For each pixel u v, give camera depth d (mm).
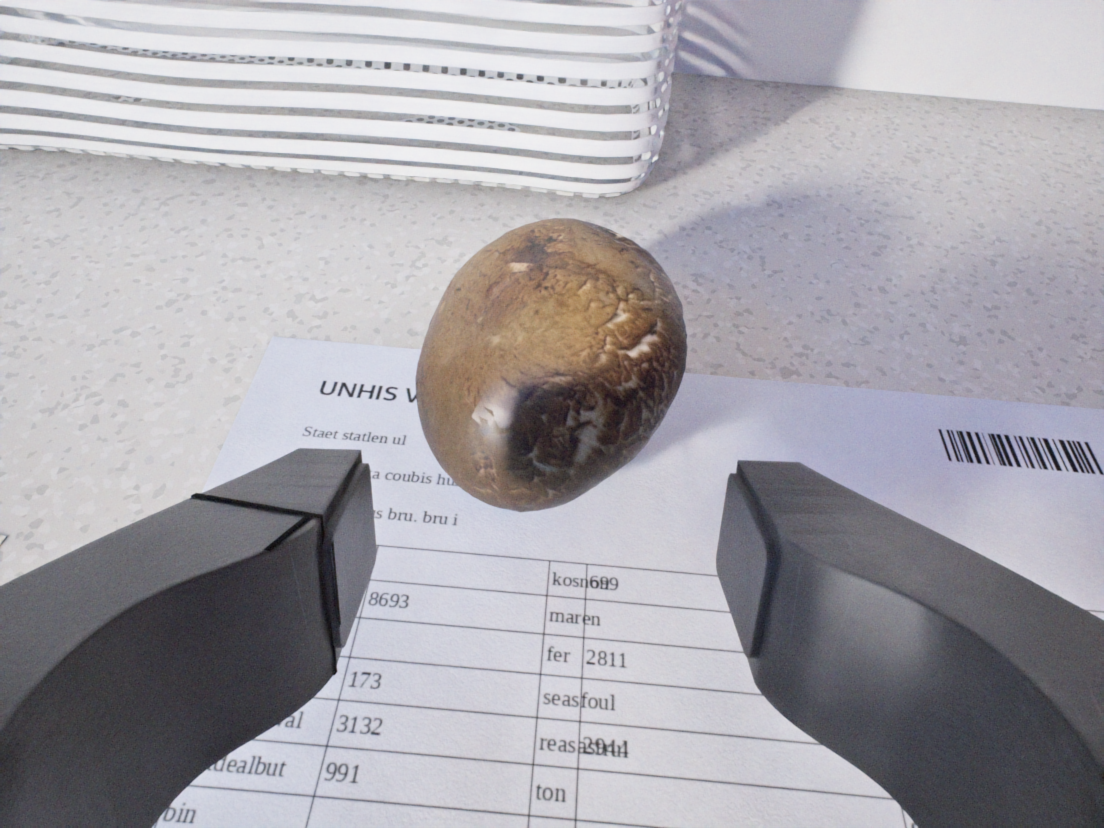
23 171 214
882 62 270
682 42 271
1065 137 259
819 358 182
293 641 77
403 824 112
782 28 264
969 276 206
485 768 118
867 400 173
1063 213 229
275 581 73
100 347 172
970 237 218
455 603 135
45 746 55
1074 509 156
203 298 184
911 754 71
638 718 124
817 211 223
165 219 204
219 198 211
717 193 226
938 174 239
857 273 204
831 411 171
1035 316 197
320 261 196
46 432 156
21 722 52
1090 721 53
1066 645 62
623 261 130
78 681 58
